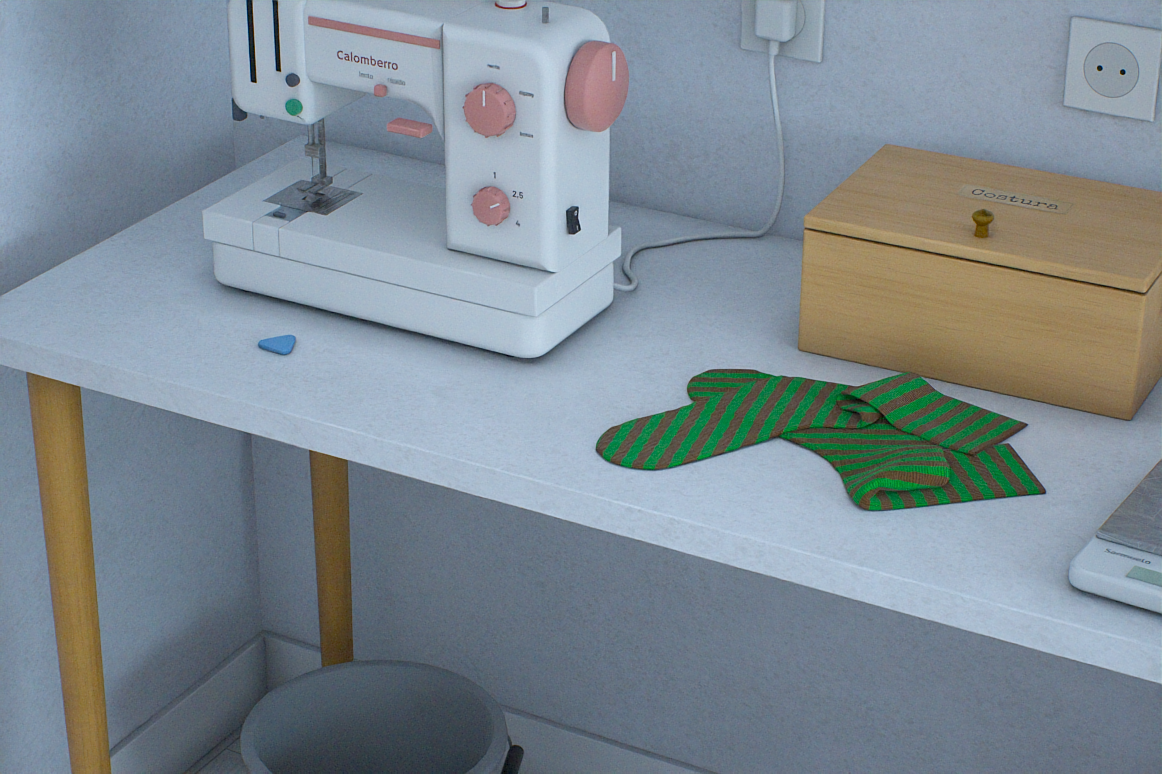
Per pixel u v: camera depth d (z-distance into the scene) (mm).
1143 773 2508
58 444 2316
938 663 2577
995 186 2225
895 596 1877
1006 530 1933
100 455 2672
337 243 2231
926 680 2592
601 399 2130
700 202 2499
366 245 2224
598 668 2802
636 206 2516
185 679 2912
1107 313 2069
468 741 2691
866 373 2178
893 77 2343
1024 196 2203
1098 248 2101
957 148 2340
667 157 2498
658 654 2752
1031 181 2236
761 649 2681
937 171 2257
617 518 1976
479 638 2872
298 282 2271
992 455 2036
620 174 2532
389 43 2158
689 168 2490
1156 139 2241
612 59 2114
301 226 2262
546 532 2762
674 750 2795
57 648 2432
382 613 2931
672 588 2707
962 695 2578
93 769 2480
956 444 2049
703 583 2684
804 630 2643
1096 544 1870
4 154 2428
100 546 2708
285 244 2261
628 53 2473
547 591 2795
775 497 1978
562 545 2758
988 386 2146
